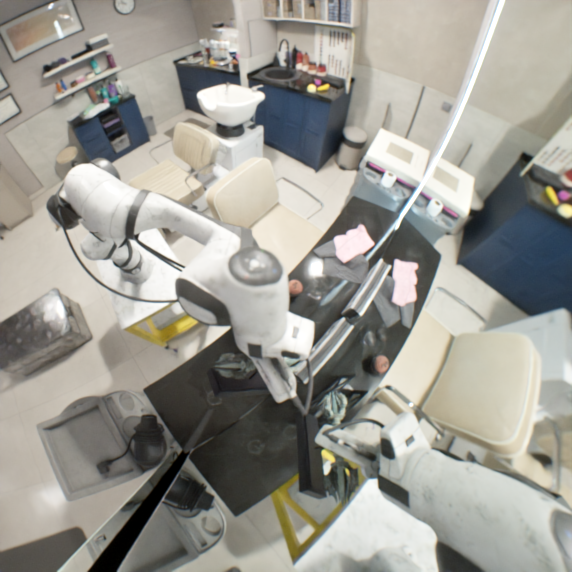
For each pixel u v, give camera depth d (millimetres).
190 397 564
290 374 254
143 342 1477
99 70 2675
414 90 1213
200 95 1898
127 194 416
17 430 999
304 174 2214
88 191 414
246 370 335
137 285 1023
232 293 256
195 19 3080
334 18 1363
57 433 519
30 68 2328
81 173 445
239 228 389
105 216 392
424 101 1170
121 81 3054
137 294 989
